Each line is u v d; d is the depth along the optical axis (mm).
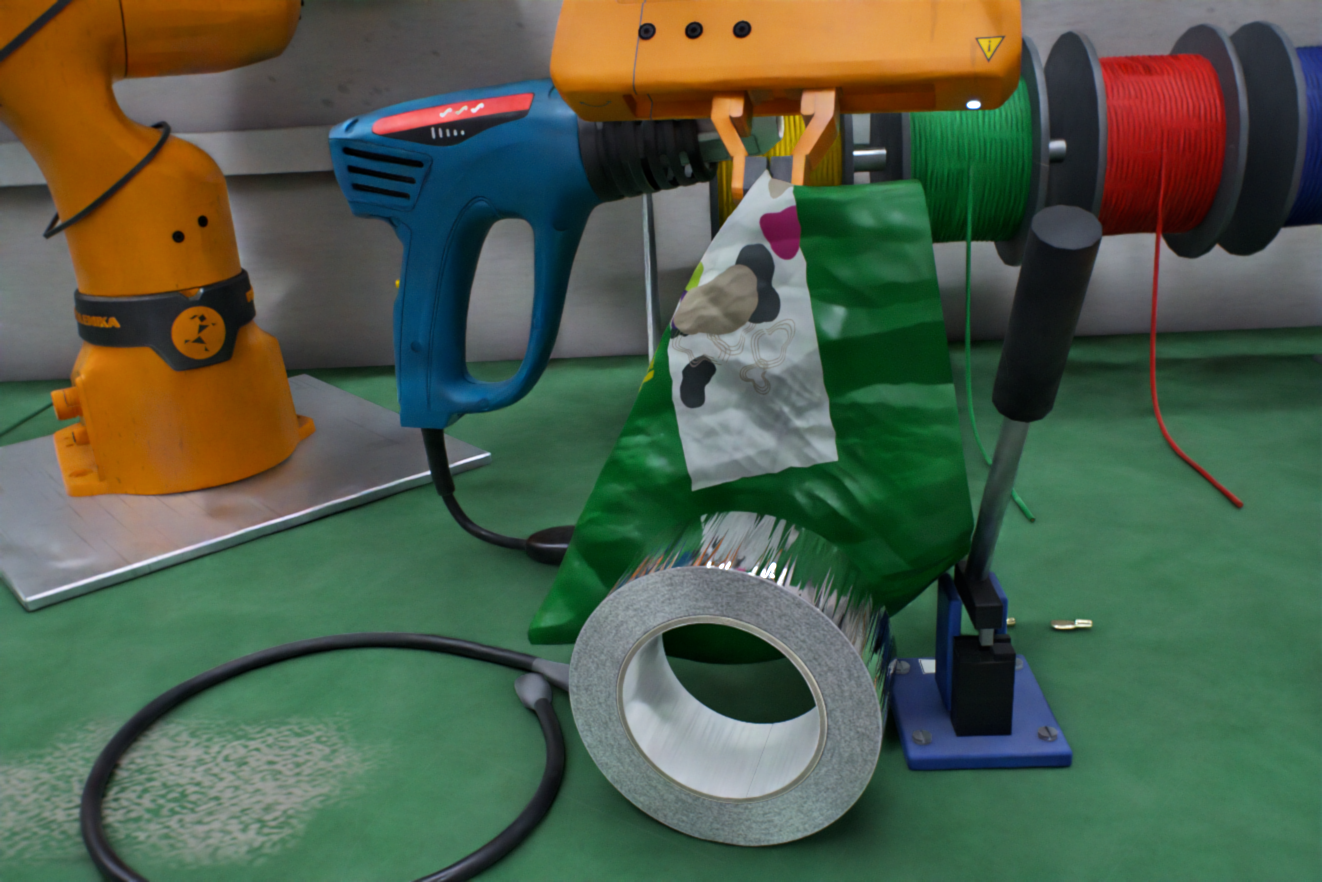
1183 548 686
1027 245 366
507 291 1148
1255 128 848
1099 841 452
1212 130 809
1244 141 789
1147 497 757
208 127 1101
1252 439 845
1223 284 1128
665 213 1118
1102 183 802
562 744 520
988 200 832
